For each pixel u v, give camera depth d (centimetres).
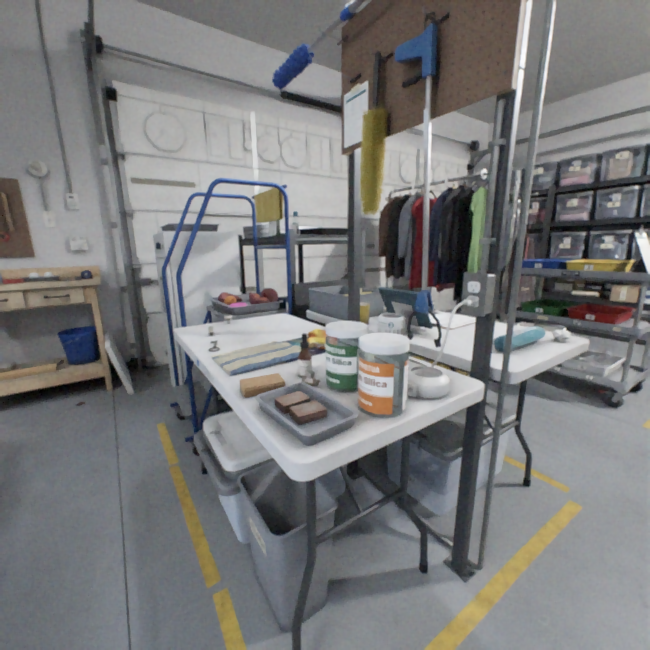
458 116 484.5
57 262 260.3
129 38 259.0
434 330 144.5
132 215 277.8
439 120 464.4
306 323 161.4
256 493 111.0
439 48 88.5
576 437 189.8
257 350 114.3
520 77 78.0
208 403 174.8
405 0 95.2
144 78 268.9
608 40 314.8
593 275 220.5
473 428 99.3
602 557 117.6
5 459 178.7
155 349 308.6
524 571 112.9
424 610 101.3
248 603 104.0
